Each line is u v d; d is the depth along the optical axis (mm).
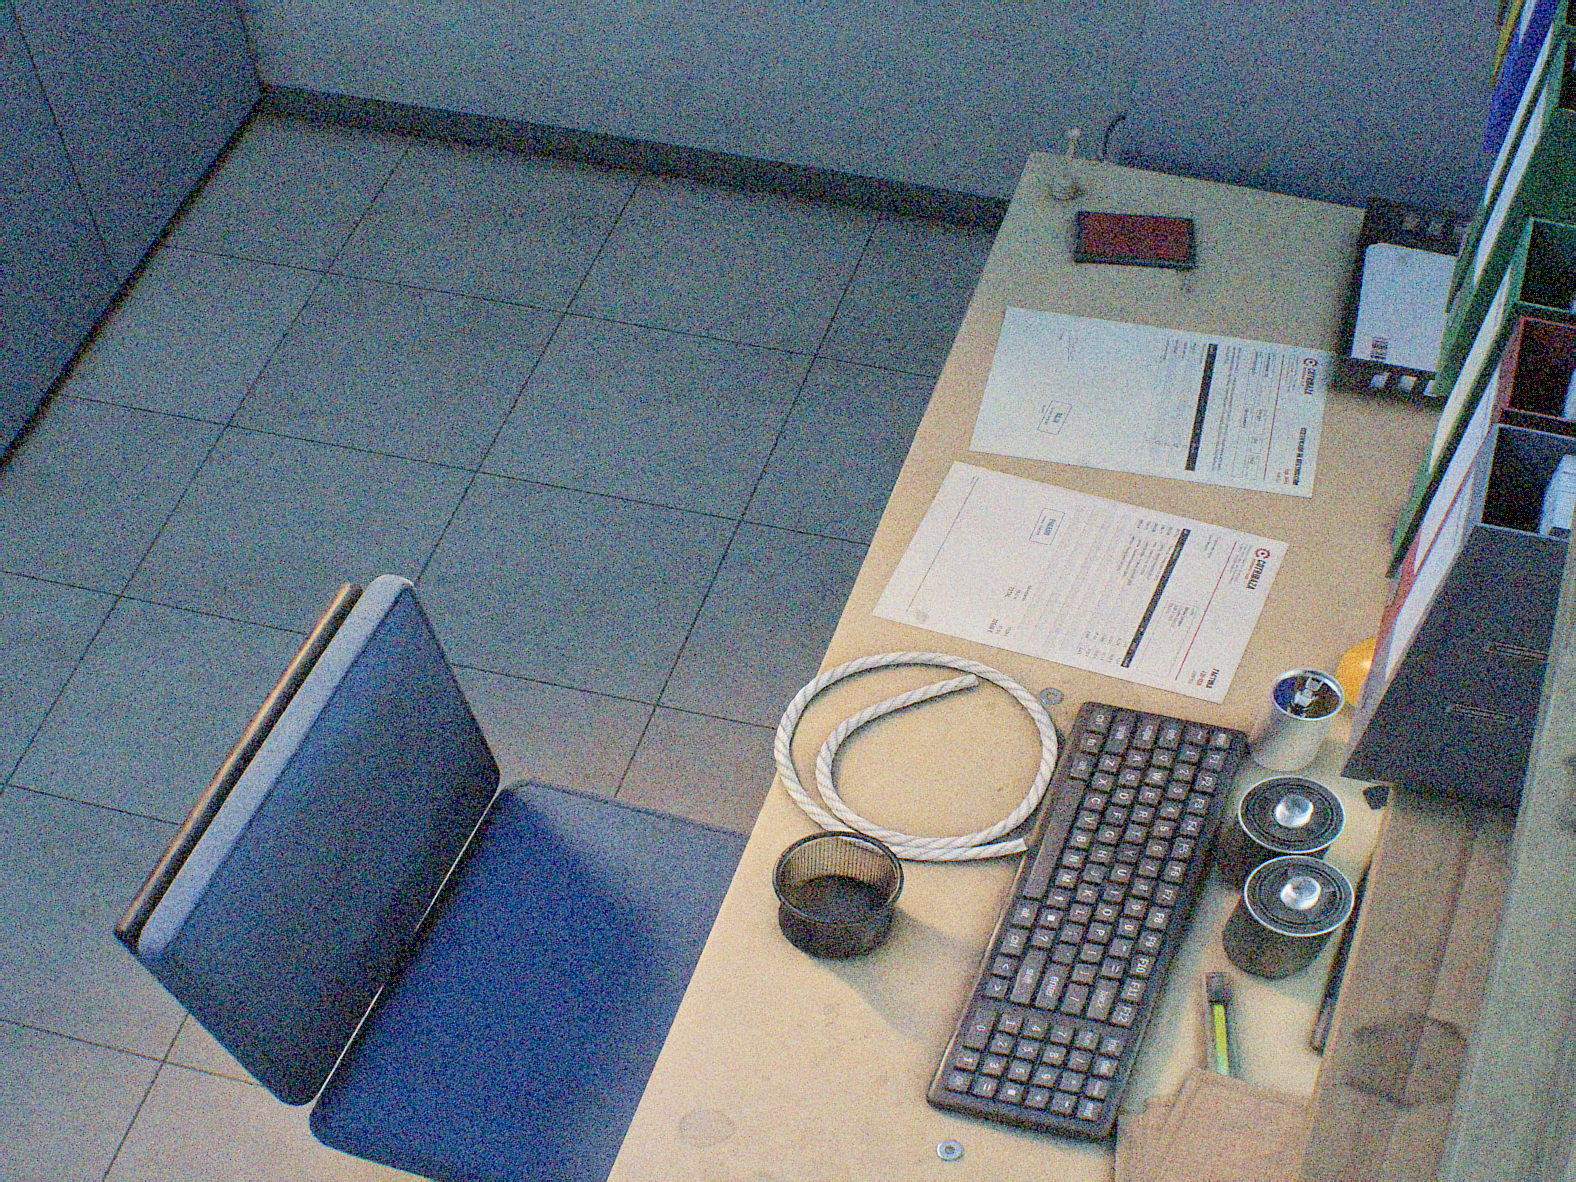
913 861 1920
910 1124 1780
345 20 3234
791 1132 1775
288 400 3135
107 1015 2590
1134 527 2126
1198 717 2005
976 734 1994
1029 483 2156
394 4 3178
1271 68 2277
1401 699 1268
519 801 2265
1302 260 2331
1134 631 2057
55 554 2980
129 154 3074
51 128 2847
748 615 2928
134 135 3070
